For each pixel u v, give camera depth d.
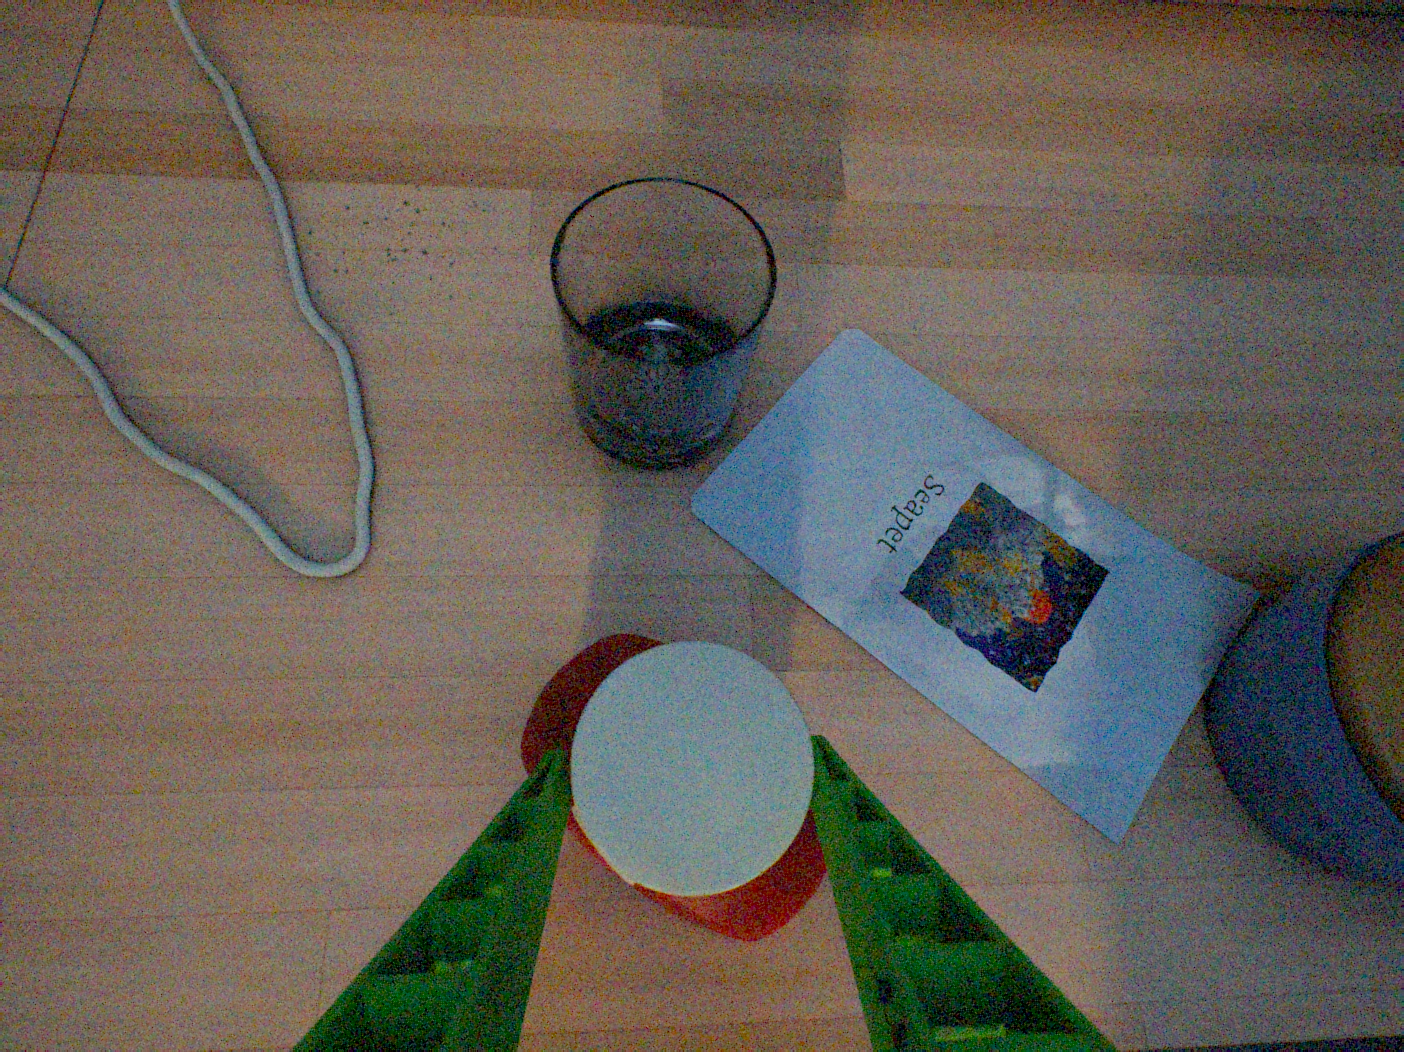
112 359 0.358
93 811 0.292
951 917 0.115
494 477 0.352
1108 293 0.417
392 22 0.446
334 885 0.289
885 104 0.454
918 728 0.327
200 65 0.419
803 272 0.406
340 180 0.404
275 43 0.433
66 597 0.318
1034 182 0.441
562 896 0.294
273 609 0.323
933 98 0.458
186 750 0.301
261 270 0.381
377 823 0.298
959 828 0.314
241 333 0.368
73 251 0.376
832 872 0.143
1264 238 0.440
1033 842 0.314
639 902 0.295
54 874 0.283
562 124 0.429
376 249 0.390
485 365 0.372
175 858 0.288
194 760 0.300
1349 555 0.293
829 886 0.302
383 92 0.427
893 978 0.098
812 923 0.297
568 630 0.330
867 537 0.354
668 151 0.428
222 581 0.326
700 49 0.458
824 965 0.292
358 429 0.348
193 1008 0.272
